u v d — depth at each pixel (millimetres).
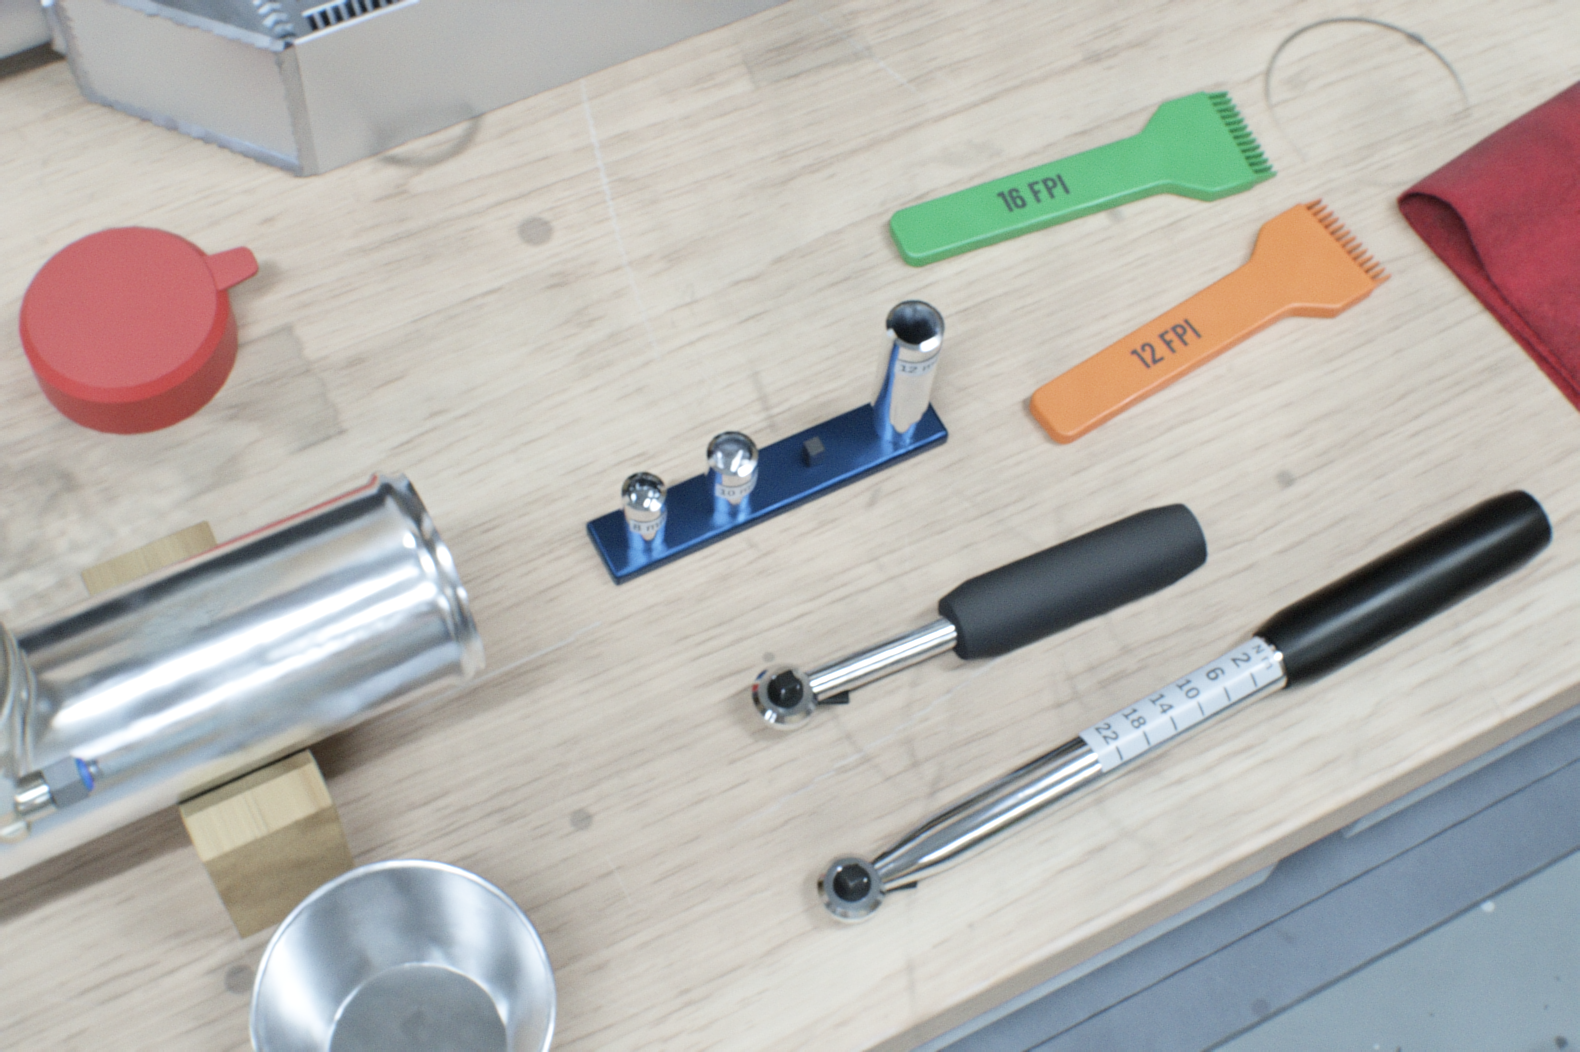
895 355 738
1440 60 895
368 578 635
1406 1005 1646
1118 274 837
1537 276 840
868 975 710
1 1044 681
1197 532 763
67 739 611
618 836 725
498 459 785
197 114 824
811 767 741
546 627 757
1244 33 894
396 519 643
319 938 667
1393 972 1657
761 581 770
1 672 581
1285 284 831
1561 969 1667
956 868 728
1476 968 1663
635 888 718
